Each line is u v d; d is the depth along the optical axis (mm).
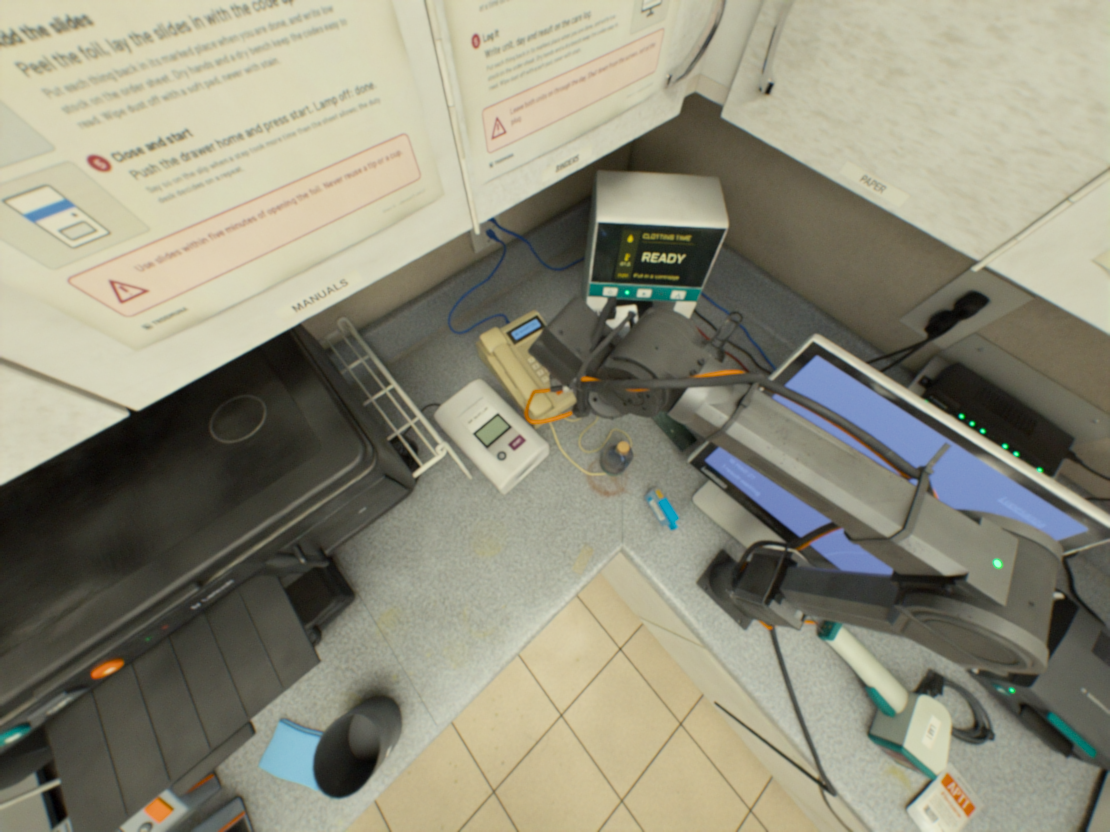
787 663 575
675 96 364
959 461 410
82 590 296
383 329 710
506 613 594
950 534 231
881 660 580
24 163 142
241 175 186
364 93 196
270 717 532
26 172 144
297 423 360
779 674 569
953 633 238
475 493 673
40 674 274
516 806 1171
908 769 526
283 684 362
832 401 459
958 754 535
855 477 242
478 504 665
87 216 162
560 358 331
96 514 320
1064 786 523
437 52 206
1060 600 558
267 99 174
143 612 296
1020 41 233
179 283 200
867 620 343
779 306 790
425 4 195
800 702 555
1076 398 541
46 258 163
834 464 245
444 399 750
